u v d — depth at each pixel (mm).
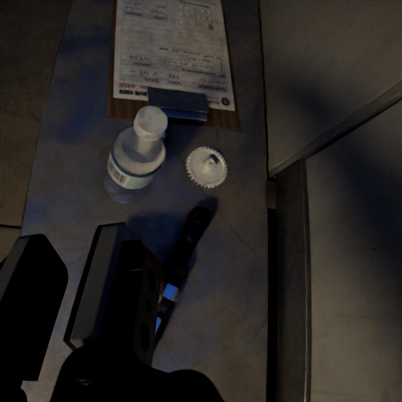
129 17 594
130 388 61
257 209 582
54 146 502
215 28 649
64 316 451
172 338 488
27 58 1103
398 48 351
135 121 330
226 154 589
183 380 55
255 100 639
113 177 427
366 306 373
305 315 475
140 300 78
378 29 382
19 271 86
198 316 508
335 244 441
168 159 554
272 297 1169
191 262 525
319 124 496
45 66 1116
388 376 323
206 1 662
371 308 365
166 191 540
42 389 419
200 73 610
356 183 415
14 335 80
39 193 479
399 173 349
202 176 561
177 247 502
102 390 57
